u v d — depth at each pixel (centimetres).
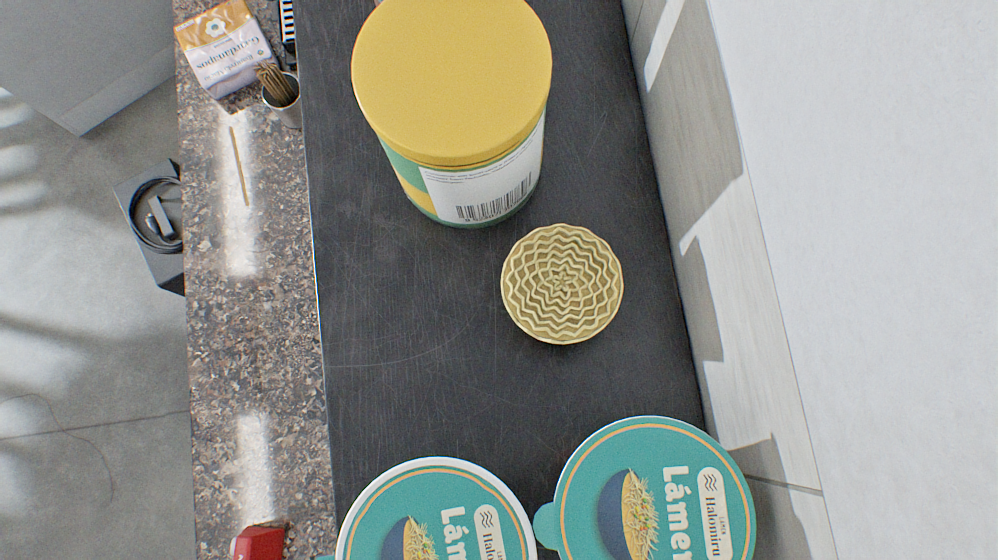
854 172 21.6
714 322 38.4
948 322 18.1
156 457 185.8
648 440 32.4
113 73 194.6
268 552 90.6
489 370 43.7
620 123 47.0
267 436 97.4
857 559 25.2
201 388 99.2
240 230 104.0
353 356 44.2
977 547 18.2
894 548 22.5
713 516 31.6
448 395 43.4
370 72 34.2
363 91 33.9
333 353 44.2
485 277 45.0
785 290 28.2
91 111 201.2
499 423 43.0
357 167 46.9
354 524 32.1
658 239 45.2
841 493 25.8
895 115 19.1
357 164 46.9
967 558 18.7
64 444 187.3
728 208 33.5
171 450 186.1
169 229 164.9
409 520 32.0
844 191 22.4
